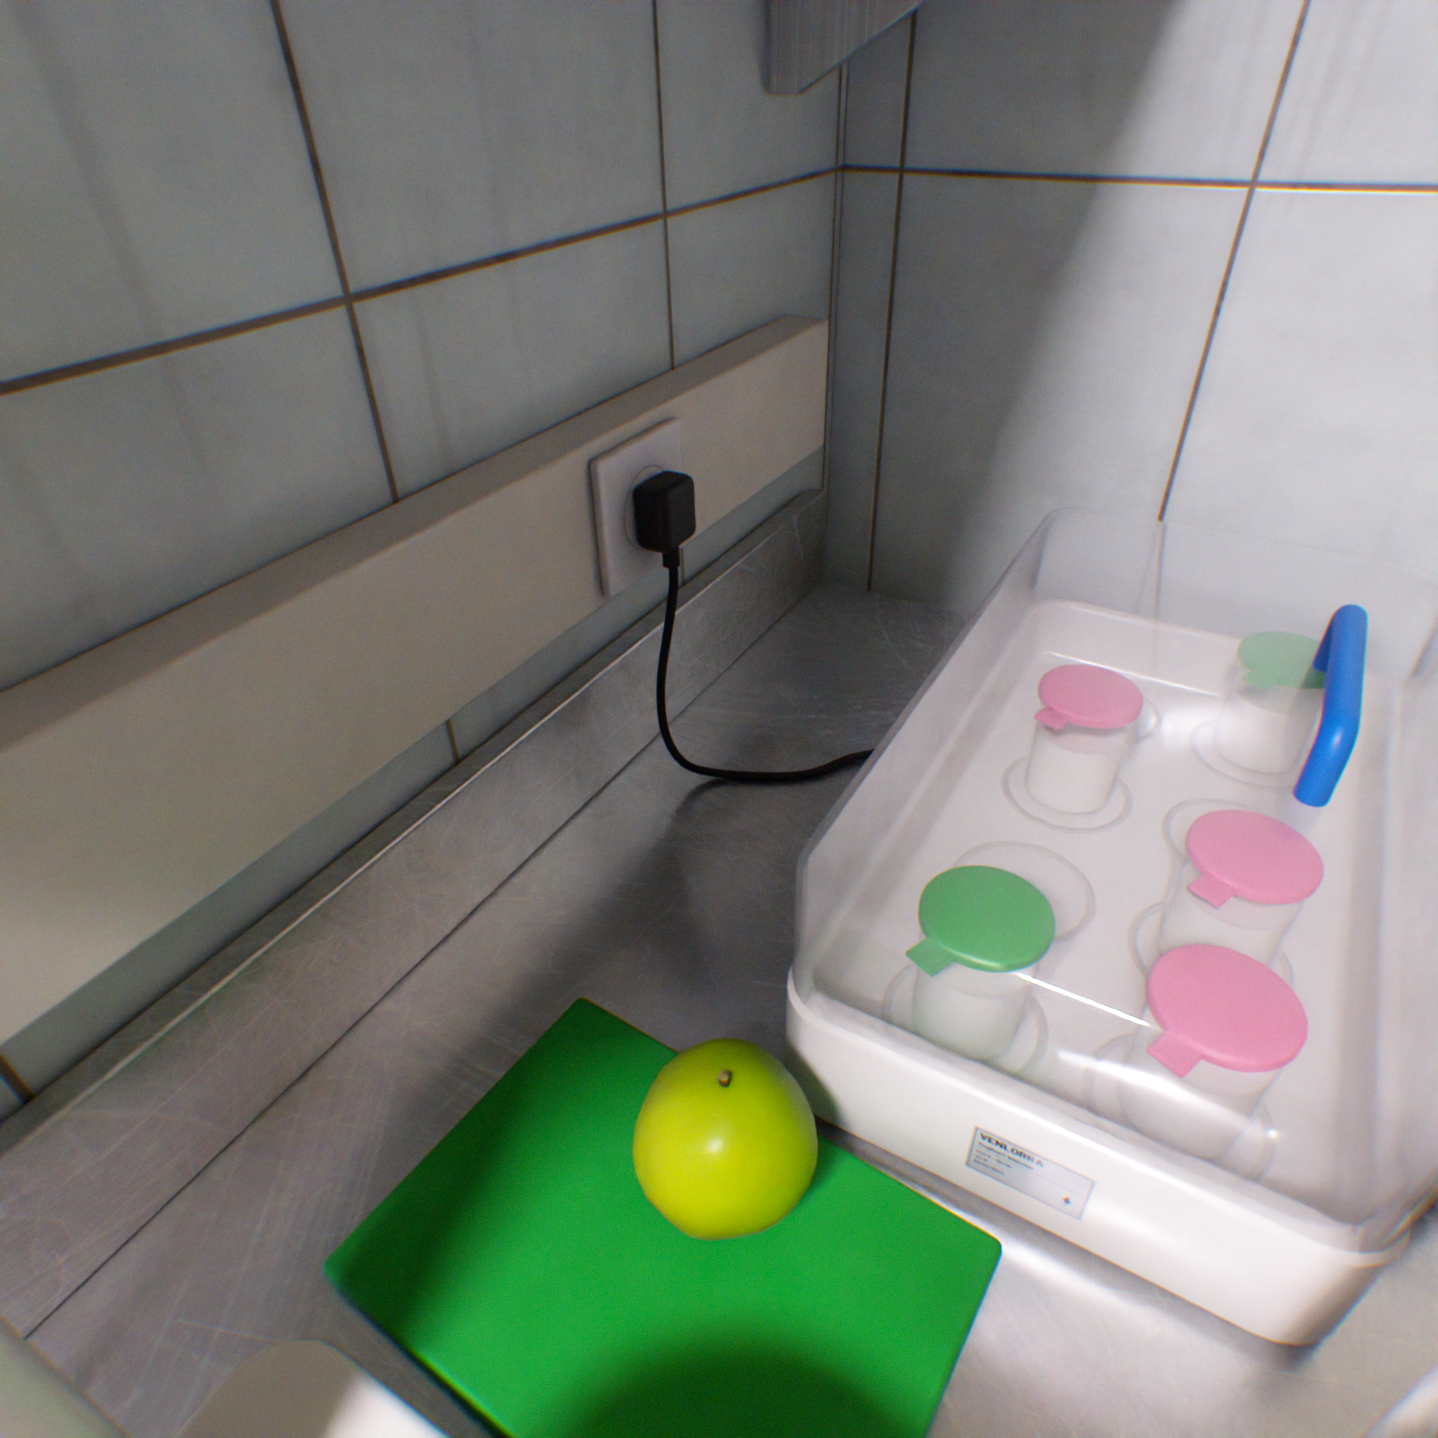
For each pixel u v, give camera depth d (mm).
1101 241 697
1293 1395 370
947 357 797
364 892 489
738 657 806
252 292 369
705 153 596
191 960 434
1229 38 606
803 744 708
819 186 735
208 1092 437
